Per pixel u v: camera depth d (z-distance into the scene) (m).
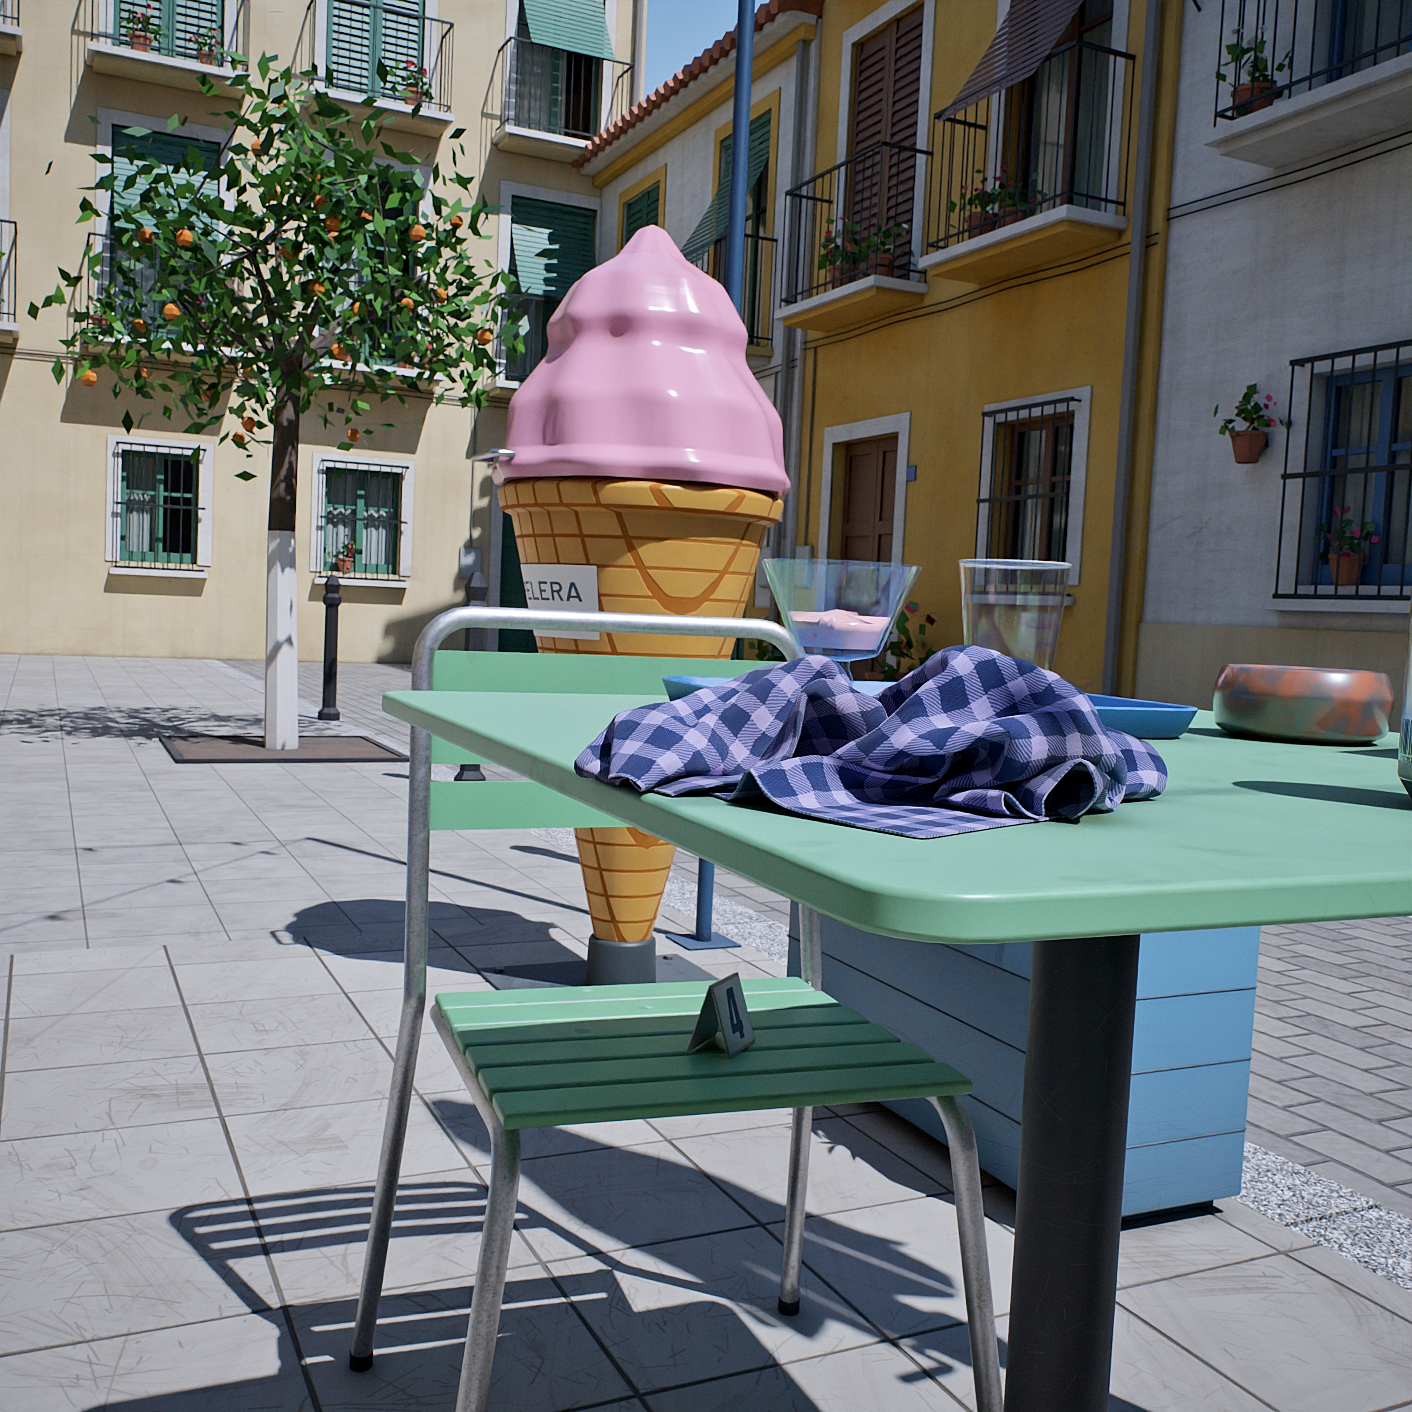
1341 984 3.240
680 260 2.722
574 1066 1.111
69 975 2.822
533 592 2.717
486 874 4.064
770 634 1.495
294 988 2.803
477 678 1.397
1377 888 0.398
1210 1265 1.762
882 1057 1.170
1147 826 0.472
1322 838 0.462
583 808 1.427
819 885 0.371
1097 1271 0.786
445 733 0.773
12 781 5.487
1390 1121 2.331
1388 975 3.348
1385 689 0.863
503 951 3.175
